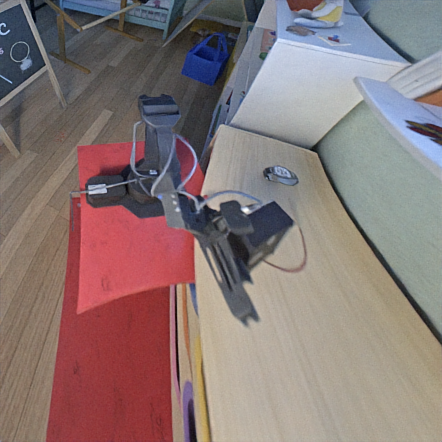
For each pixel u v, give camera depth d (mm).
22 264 1333
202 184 962
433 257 749
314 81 904
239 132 1085
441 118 722
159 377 1210
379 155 816
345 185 908
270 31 1566
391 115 706
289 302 726
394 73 803
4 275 1319
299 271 759
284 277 746
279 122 1055
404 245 788
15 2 1656
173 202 611
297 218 832
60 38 2515
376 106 732
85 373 1203
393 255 815
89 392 1191
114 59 2799
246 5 2721
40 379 1208
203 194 852
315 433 663
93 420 1177
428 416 707
